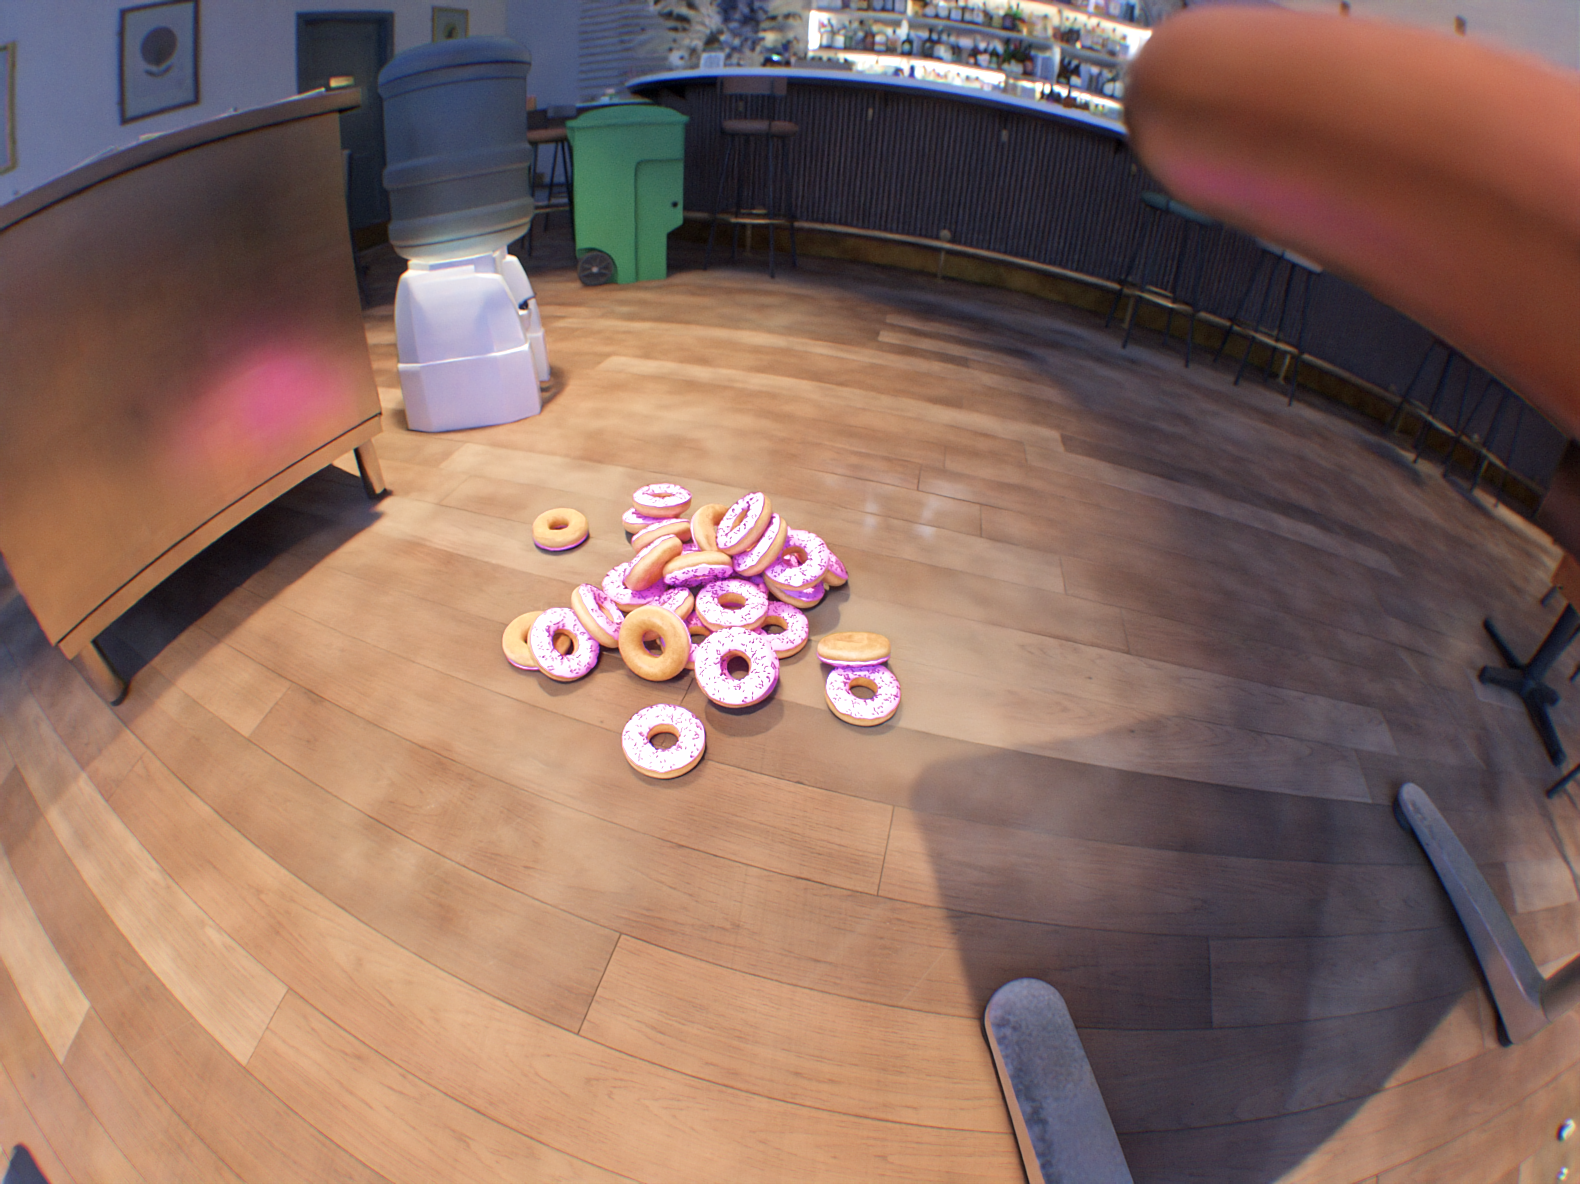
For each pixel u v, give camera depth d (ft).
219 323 2.380
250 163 2.106
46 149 3.657
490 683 2.803
